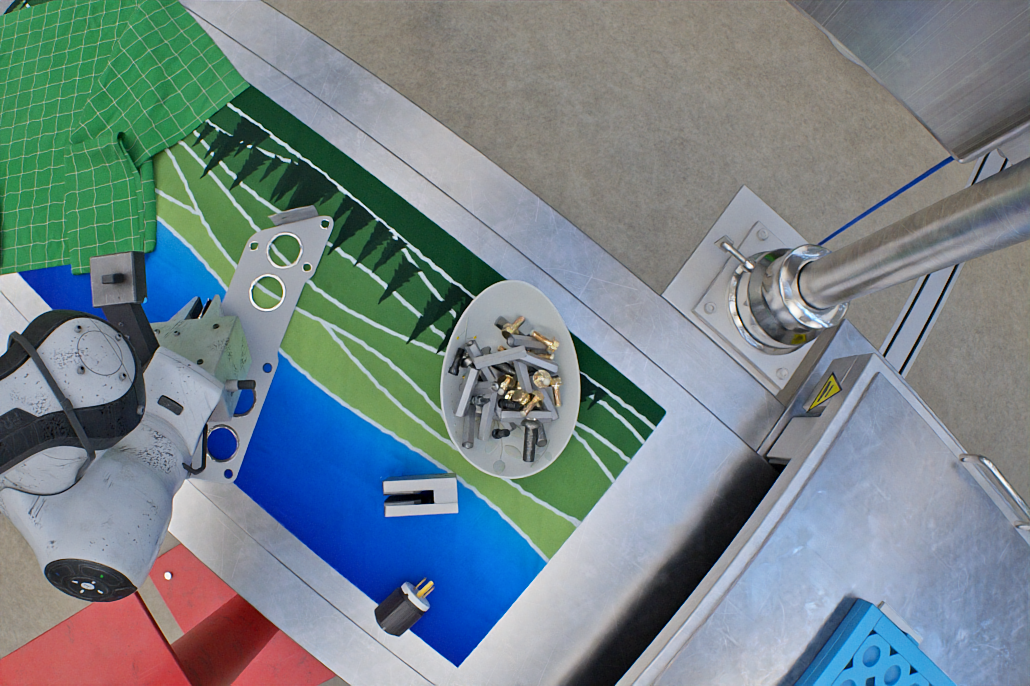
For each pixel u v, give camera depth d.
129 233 0.748
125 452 0.508
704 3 1.656
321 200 0.756
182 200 0.757
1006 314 1.616
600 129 1.637
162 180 0.758
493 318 0.721
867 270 0.519
